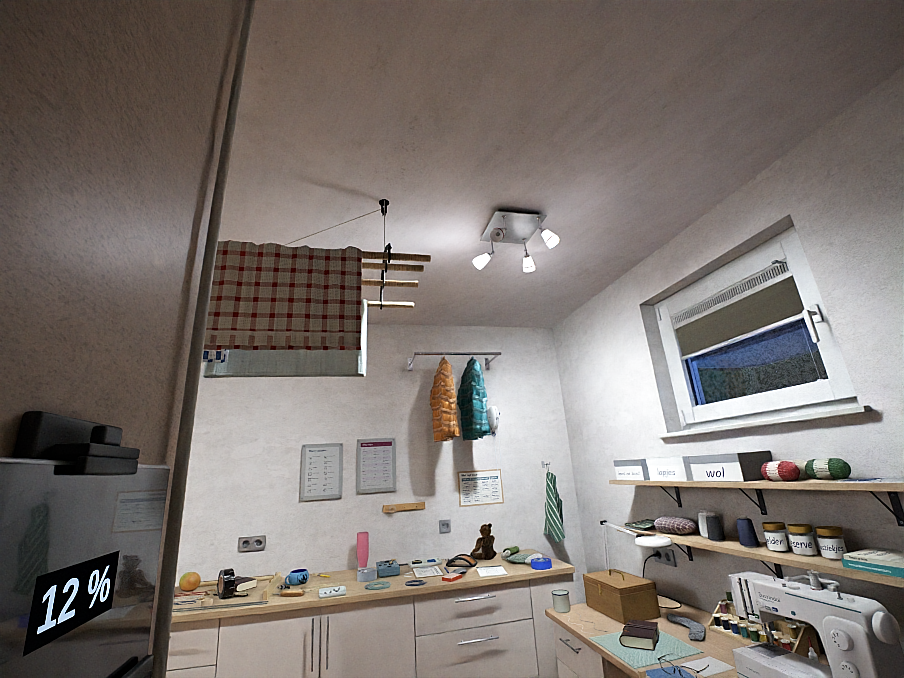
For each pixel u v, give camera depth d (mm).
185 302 484
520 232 1894
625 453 2429
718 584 1773
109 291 331
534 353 3257
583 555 2835
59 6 260
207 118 540
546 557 2478
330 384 2822
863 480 1133
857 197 1284
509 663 2013
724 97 1255
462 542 2686
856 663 973
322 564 2466
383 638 1929
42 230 255
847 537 1295
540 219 1801
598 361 2718
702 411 1984
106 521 287
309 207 1665
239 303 1178
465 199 1681
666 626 1700
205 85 528
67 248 279
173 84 436
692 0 971
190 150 488
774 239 1656
